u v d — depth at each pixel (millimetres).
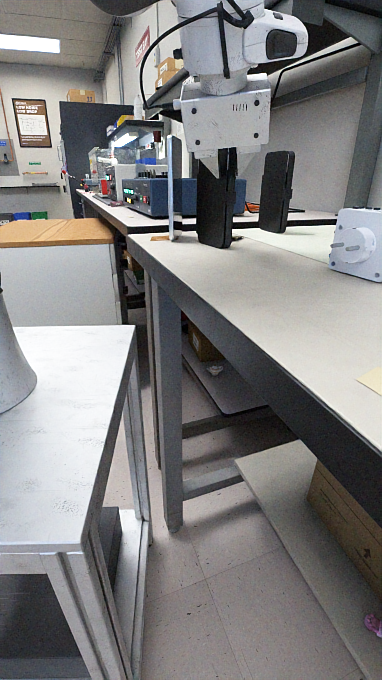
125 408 695
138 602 699
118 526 790
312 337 222
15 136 5294
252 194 1558
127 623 654
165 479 856
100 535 728
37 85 5104
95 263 1288
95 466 329
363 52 888
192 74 408
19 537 261
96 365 508
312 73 1079
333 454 153
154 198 827
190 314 326
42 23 3616
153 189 816
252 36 294
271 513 832
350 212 349
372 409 152
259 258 442
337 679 672
